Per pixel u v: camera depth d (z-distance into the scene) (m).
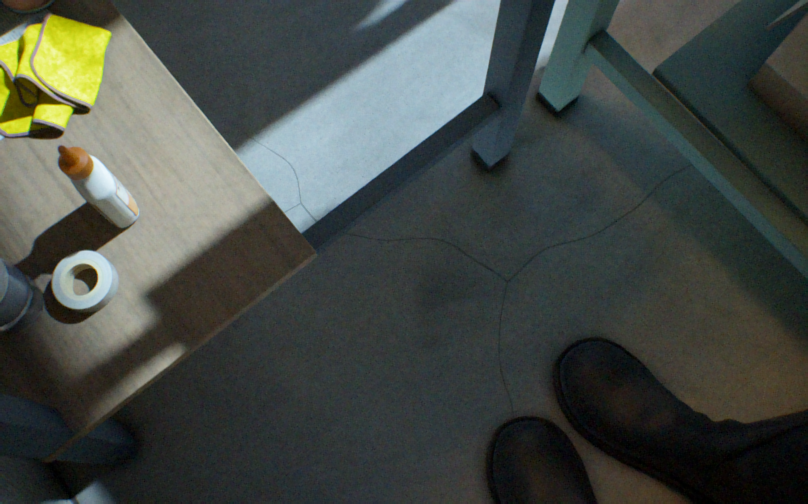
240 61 1.127
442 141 0.889
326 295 1.028
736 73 0.887
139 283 0.826
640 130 1.091
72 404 0.791
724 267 1.035
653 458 0.907
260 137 1.093
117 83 0.893
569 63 0.974
